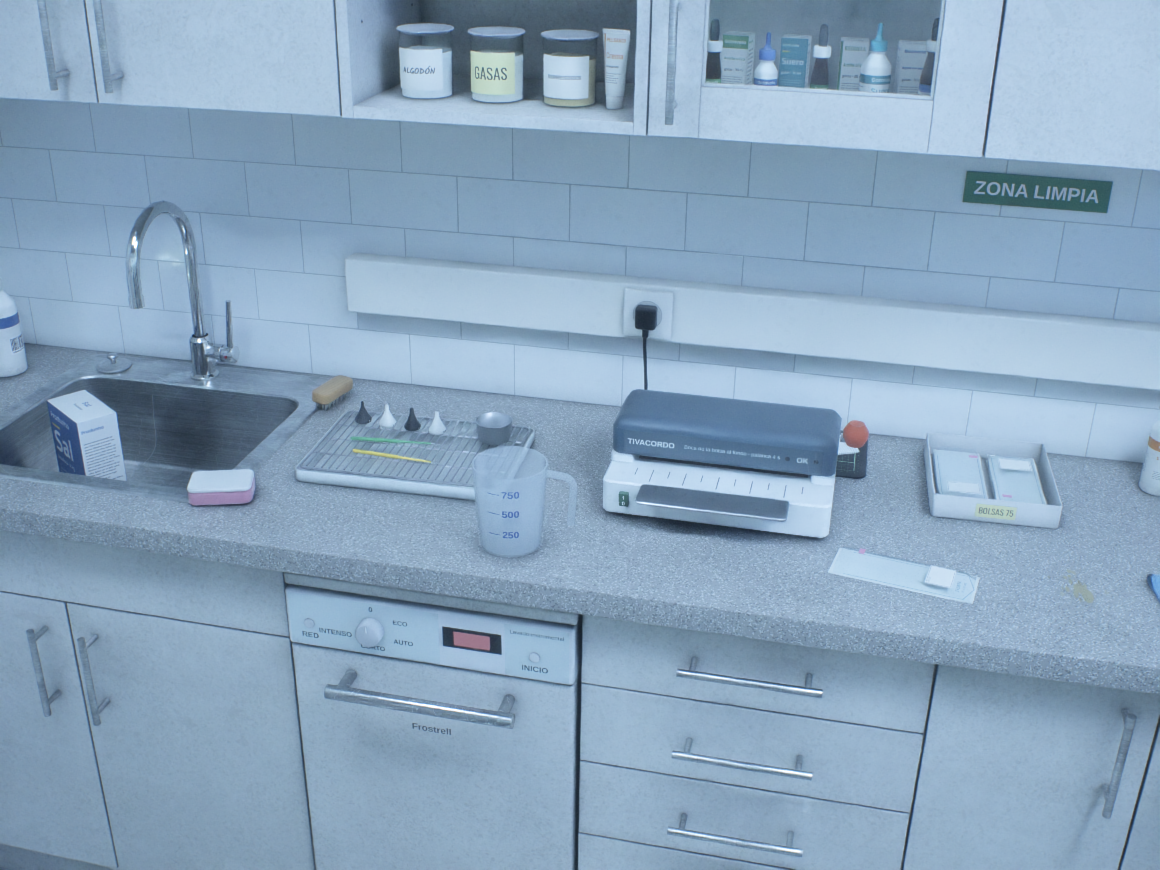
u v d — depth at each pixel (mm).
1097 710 1675
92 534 1899
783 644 1745
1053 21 1568
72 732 2148
